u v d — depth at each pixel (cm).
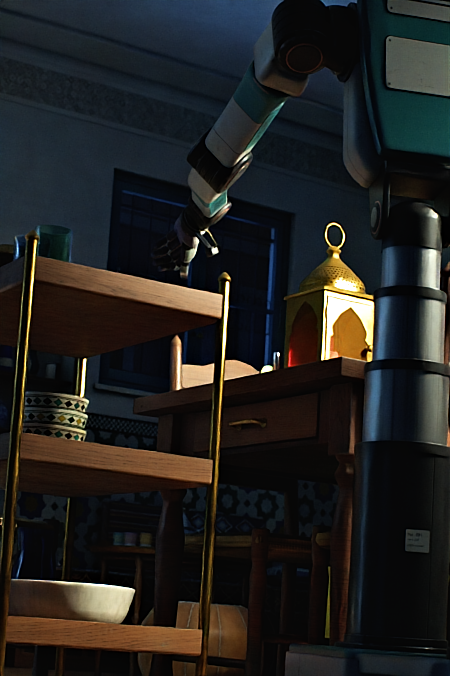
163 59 744.1
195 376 370.1
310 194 821.1
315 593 302.5
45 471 265.9
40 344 313.0
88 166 748.4
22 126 731.2
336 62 238.1
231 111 254.3
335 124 818.5
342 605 275.2
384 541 218.9
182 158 779.0
